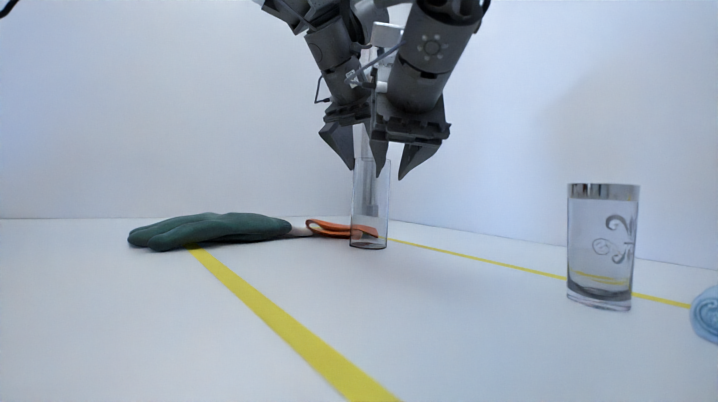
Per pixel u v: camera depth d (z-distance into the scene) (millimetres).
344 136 514
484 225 773
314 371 161
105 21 696
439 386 154
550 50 675
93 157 688
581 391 156
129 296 249
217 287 281
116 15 707
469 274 374
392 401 141
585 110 620
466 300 282
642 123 552
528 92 707
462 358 182
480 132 795
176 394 139
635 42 565
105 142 699
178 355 169
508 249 567
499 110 758
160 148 760
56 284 267
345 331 208
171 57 770
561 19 662
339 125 506
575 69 637
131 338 185
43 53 639
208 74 819
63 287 261
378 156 372
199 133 809
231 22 850
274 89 924
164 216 767
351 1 434
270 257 407
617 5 588
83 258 355
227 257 395
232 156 858
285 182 948
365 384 152
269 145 918
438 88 312
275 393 143
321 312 238
